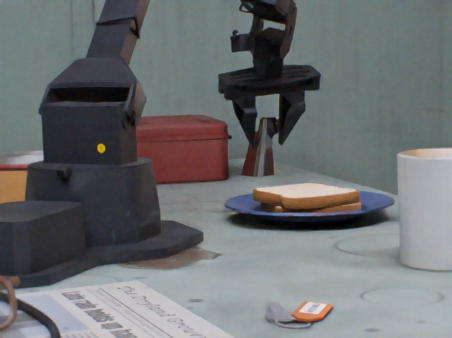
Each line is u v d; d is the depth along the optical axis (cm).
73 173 98.5
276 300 80.1
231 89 151.0
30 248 87.1
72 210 93.3
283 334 70.5
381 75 193.8
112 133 101.2
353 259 94.7
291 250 99.8
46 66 176.6
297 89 155.2
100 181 98.7
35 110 176.9
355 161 194.0
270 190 118.1
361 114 193.4
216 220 118.6
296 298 80.5
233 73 154.4
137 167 101.0
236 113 156.8
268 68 152.5
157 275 90.3
